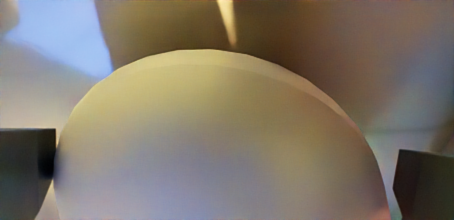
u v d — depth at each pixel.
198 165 0.111
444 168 0.116
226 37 0.157
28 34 0.157
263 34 0.156
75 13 0.154
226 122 0.115
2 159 0.109
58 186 0.126
